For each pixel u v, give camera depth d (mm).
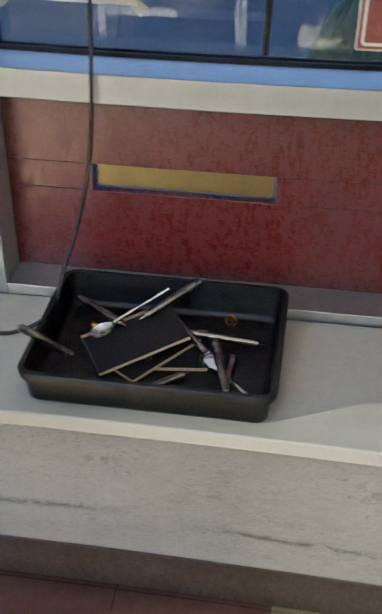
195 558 1746
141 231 1528
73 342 1432
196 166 1445
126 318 1426
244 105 1301
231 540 1703
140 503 1687
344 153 1393
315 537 1662
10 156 1489
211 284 1472
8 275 1552
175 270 1561
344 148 1388
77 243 1563
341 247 1485
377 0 1074
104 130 1435
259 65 1342
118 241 1547
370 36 1098
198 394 1246
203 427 1274
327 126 1373
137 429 1283
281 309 1430
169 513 1690
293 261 1514
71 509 1726
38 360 1356
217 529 1692
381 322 1470
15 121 1452
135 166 1462
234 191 1478
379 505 1592
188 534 1713
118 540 1753
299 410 1305
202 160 1437
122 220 1522
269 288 1459
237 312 1488
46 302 1530
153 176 1486
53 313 1422
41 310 1511
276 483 1603
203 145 1422
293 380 1361
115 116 1419
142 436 1289
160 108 1400
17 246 1585
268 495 1623
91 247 1563
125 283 1497
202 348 1385
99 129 1436
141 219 1515
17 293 1555
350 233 1468
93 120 1429
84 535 1761
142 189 1502
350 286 1523
